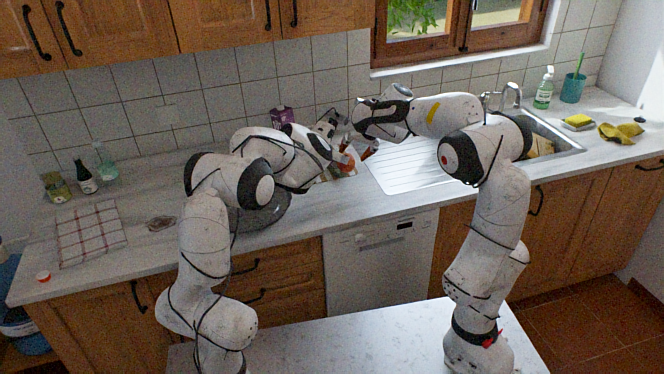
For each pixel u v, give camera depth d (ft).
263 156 3.361
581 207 6.339
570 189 6.013
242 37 4.425
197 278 3.111
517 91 5.811
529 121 6.798
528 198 3.090
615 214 6.649
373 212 5.127
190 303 3.271
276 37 4.520
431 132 3.542
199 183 3.162
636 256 7.501
